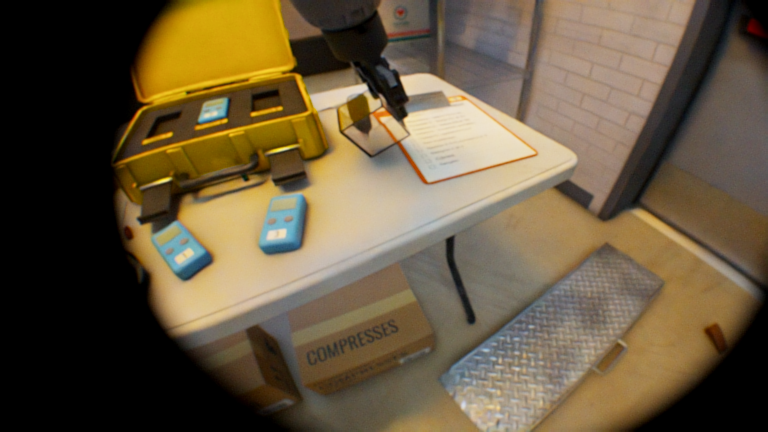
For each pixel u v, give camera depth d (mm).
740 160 992
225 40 574
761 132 896
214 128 456
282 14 4014
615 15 972
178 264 306
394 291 883
